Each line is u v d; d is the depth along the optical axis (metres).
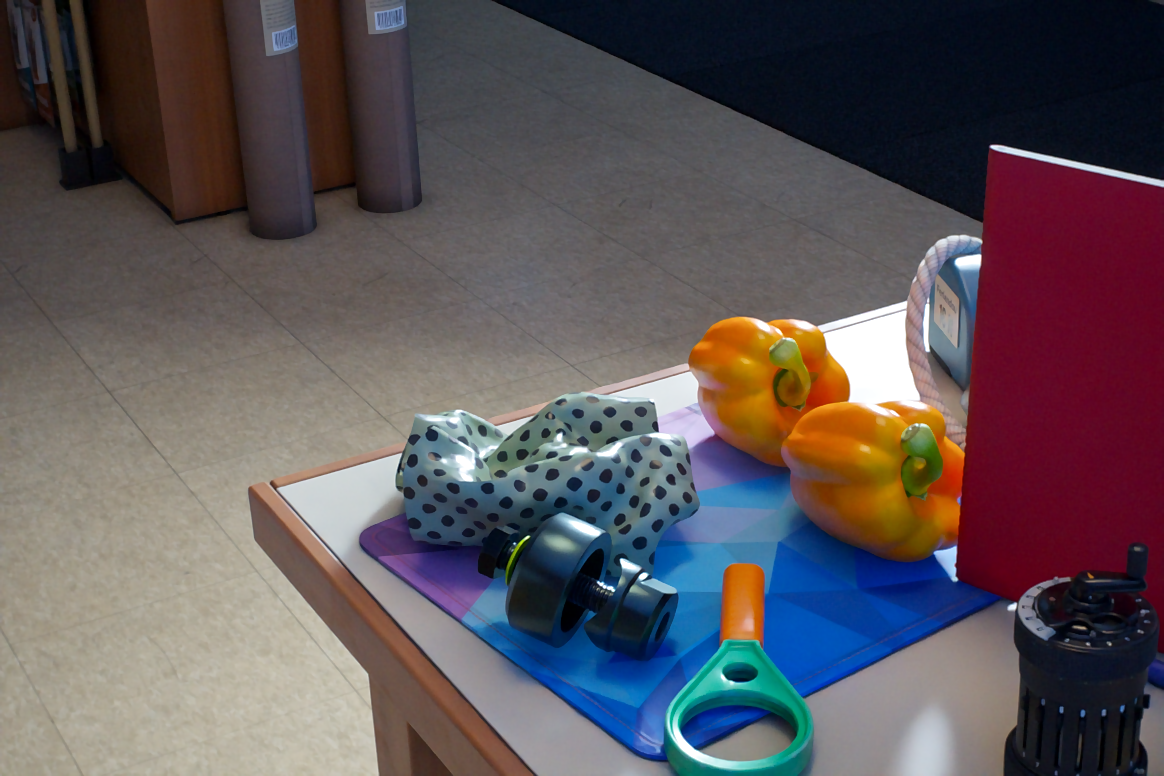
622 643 0.845
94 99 3.710
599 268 3.277
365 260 3.353
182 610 2.364
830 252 3.299
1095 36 4.351
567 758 0.807
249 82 3.337
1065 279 0.816
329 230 3.488
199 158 3.512
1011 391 0.853
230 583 2.416
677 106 4.044
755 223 3.433
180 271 3.342
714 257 3.300
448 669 0.869
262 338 3.077
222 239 3.469
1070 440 0.843
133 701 2.196
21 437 2.800
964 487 0.889
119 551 2.497
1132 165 3.600
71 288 3.294
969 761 0.794
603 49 4.430
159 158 3.533
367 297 3.207
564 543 0.848
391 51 3.433
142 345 3.071
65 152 3.749
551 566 0.843
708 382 1.005
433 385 2.898
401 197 3.547
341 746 2.104
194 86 3.459
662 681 0.848
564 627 0.874
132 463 2.714
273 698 2.190
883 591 0.906
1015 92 4.016
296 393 2.893
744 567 0.901
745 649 0.847
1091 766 0.751
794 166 3.688
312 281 3.278
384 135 3.491
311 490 1.023
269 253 3.400
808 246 3.327
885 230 3.378
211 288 3.269
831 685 0.846
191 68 3.444
